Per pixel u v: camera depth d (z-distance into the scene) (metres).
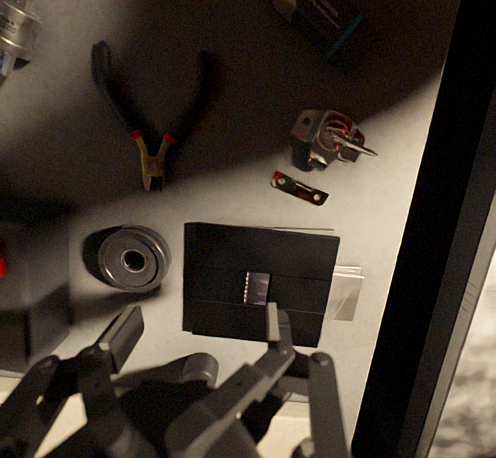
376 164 0.227
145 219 0.250
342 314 0.259
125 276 0.245
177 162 0.233
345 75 0.208
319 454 0.089
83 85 0.218
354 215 0.241
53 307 0.253
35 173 0.242
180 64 0.211
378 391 0.449
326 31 0.174
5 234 0.200
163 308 0.279
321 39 0.183
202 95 0.208
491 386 0.259
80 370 0.128
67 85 0.219
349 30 0.174
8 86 0.221
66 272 0.262
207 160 0.232
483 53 0.868
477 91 0.915
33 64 0.215
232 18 0.200
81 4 0.201
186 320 0.282
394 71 0.206
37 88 0.220
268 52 0.206
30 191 0.247
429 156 0.985
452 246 0.266
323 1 0.169
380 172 0.229
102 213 0.251
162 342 0.292
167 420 0.104
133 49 0.209
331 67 0.207
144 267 0.244
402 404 1.056
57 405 0.132
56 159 0.237
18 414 0.108
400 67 0.205
